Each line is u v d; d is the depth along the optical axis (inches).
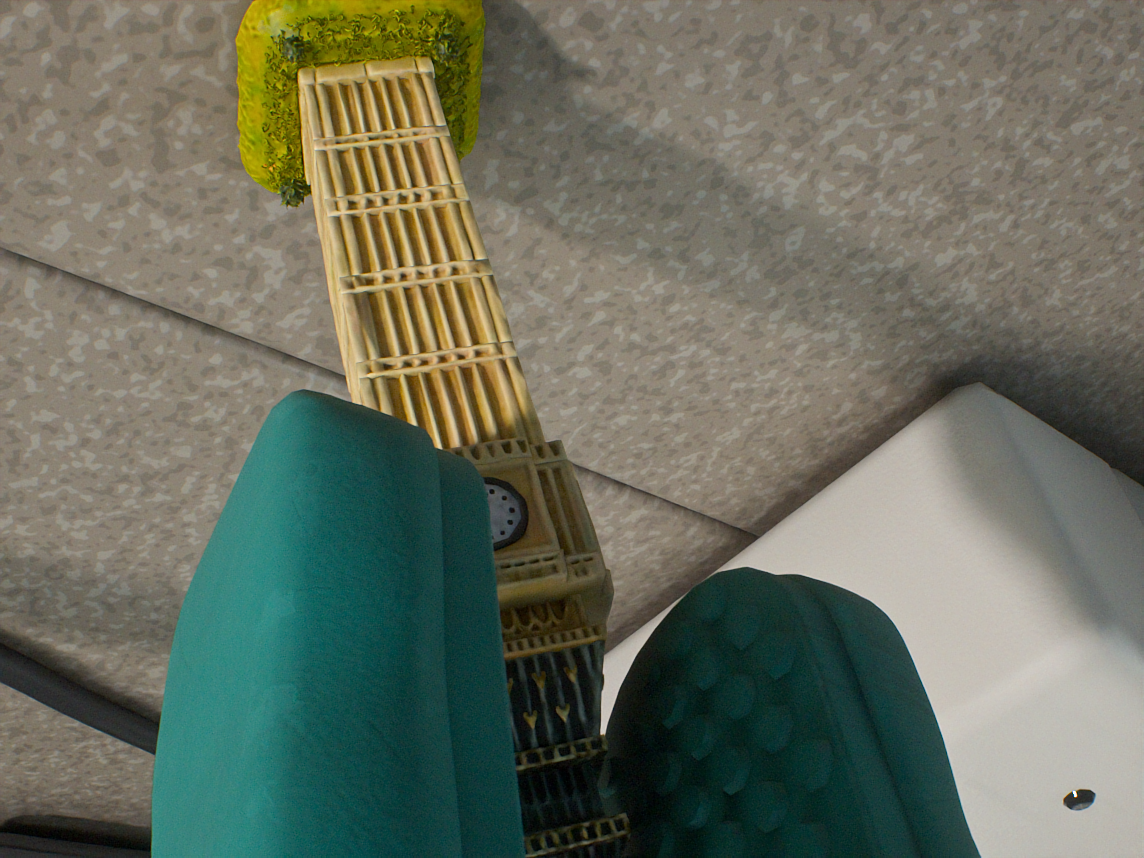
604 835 2.84
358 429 2.30
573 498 3.20
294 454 2.20
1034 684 6.82
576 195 5.41
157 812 2.31
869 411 7.81
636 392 6.88
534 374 6.45
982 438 7.26
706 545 8.72
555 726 2.97
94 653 7.43
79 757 8.58
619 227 5.68
